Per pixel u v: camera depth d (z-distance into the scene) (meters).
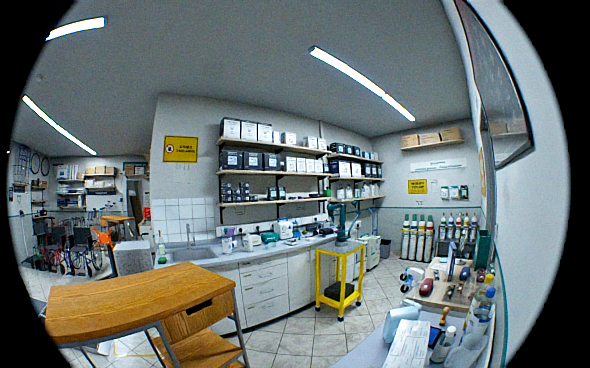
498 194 0.667
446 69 1.204
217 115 2.073
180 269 0.997
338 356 1.149
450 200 2.588
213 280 0.901
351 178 2.988
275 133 2.301
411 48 1.087
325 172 2.805
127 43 0.781
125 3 0.421
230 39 1.116
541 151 0.117
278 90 2.023
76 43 0.419
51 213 2.212
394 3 0.674
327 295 1.915
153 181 1.636
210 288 0.805
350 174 3.065
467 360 0.197
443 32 0.759
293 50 1.322
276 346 1.350
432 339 0.379
